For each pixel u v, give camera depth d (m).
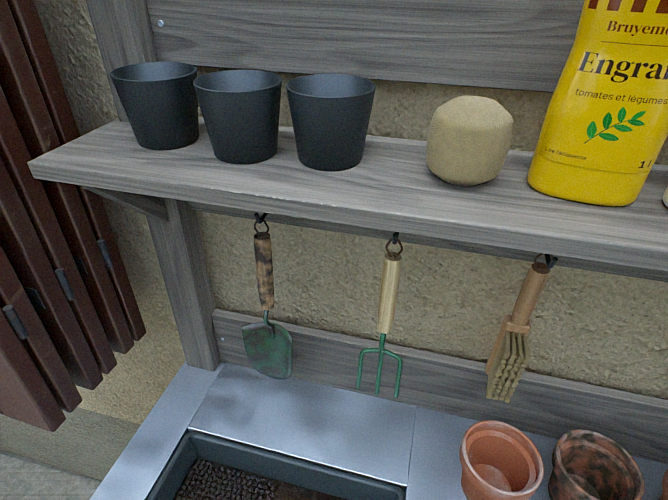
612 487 0.623
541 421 0.713
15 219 0.514
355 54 0.466
